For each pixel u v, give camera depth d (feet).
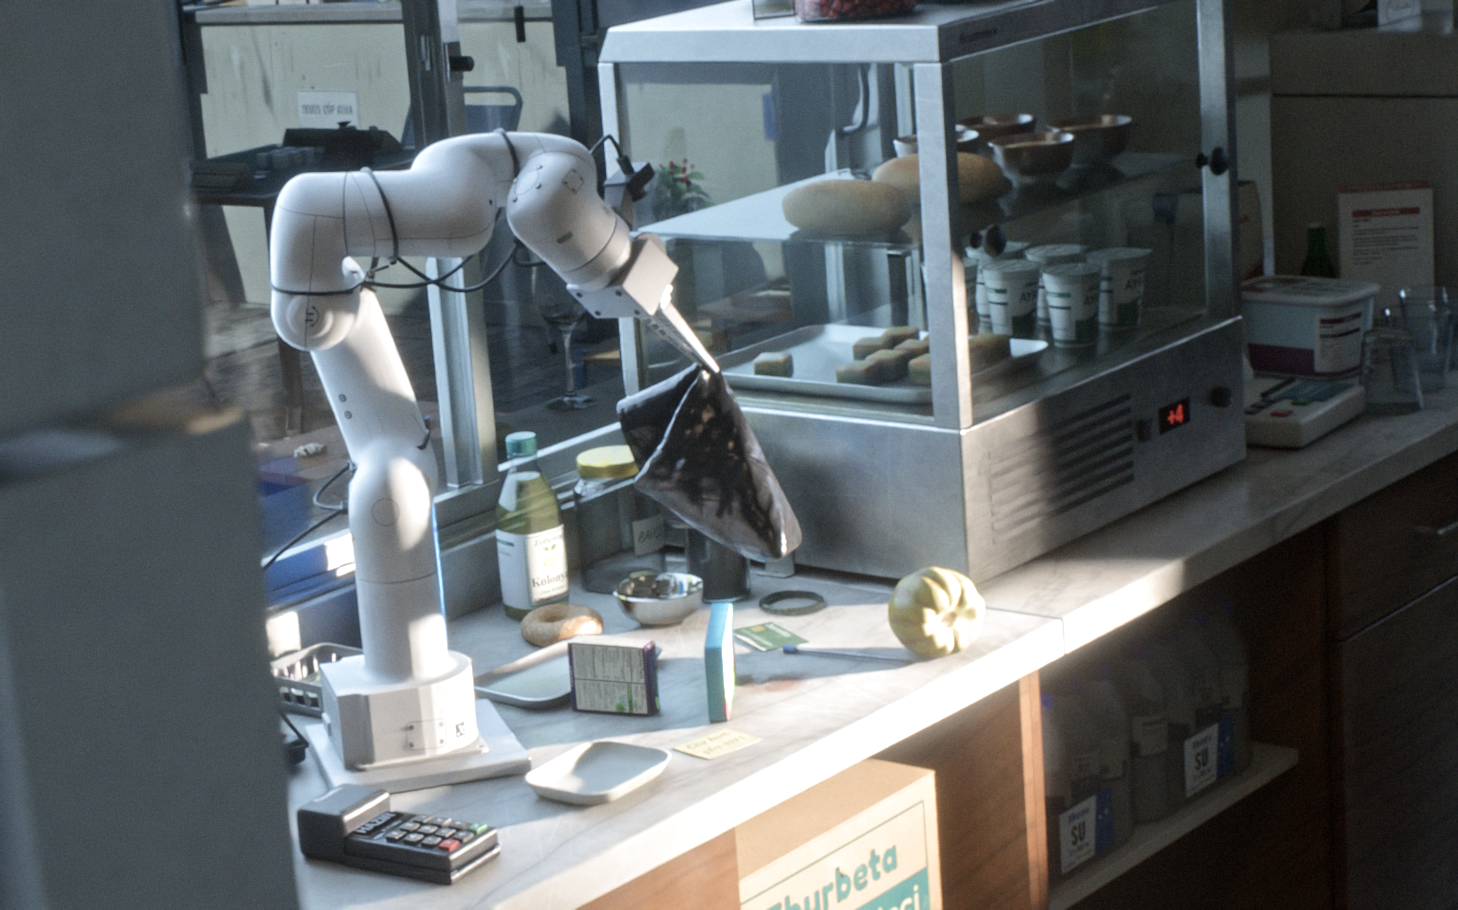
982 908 10.495
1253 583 11.808
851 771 10.204
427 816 8.537
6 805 1.198
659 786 8.869
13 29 1.148
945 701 9.563
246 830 1.281
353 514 9.103
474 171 8.873
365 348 9.360
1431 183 13.428
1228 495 11.275
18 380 1.167
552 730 9.467
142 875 1.241
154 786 1.240
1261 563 11.760
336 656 10.362
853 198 10.466
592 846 8.454
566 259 8.841
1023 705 10.175
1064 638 10.045
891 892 10.003
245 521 1.262
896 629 9.718
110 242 1.193
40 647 1.189
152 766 1.238
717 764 9.001
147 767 1.237
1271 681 11.856
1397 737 12.089
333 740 9.345
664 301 8.981
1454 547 12.288
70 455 1.211
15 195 1.157
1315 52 13.679
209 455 1.244
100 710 1.215
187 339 1.228
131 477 1.214
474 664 10.226
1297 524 11.129
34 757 1.193
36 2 1.155
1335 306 12.734
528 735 9.445
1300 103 13.793
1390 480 11.635
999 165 10.891
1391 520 11.857
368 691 9.107
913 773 10.125
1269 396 12.116
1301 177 13.879
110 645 1.215
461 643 10.478
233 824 1.275
